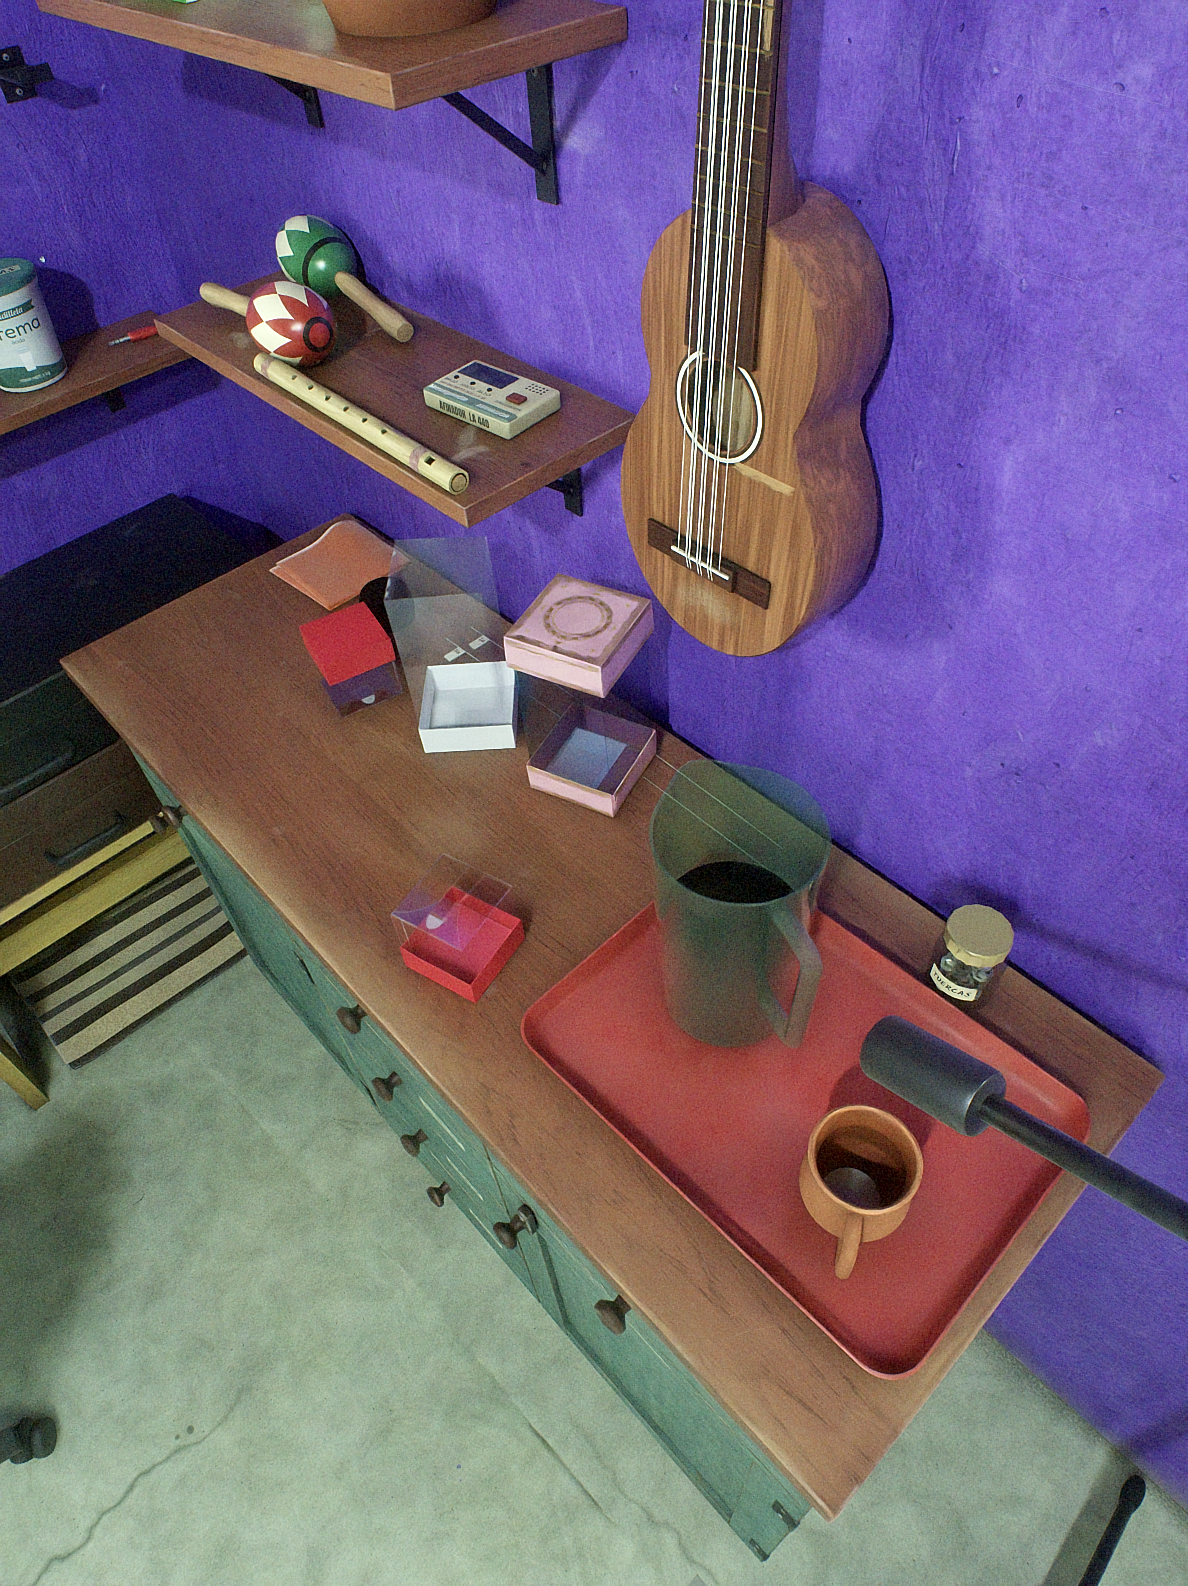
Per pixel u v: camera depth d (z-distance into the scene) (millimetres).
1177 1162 917
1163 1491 1286
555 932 962
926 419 687
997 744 803
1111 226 535
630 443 772
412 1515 1320
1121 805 744
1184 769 687
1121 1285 1099
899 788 921
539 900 987
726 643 812
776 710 994
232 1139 1678
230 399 1611
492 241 921
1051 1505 1286
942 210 599
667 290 666
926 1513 1289
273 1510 1331
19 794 1392
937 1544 1267
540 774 1055
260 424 1575
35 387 1330
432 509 1302
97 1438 1397
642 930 948
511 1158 820
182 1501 1342
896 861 984
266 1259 1547
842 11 577
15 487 1495
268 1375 1440
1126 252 537
